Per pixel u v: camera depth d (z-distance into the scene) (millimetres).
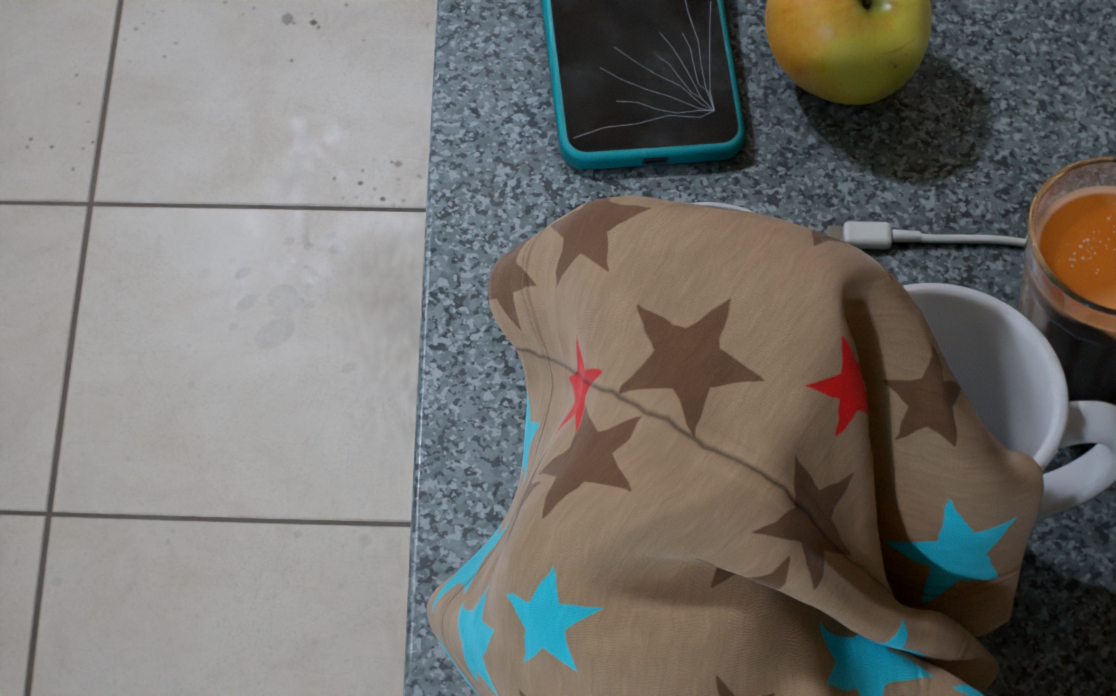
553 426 842
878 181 1063
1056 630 949
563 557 781
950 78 1095
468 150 1067
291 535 2017
